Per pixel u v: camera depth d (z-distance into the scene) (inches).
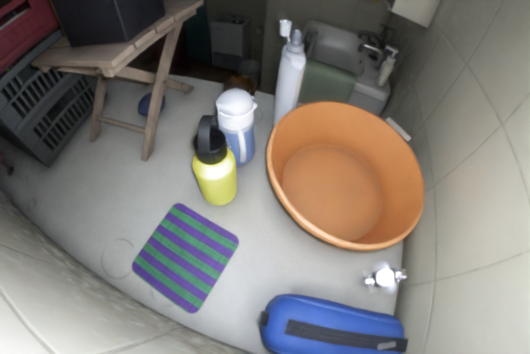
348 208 17.41
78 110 20.24
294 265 15.32
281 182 18.31
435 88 16.38
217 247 15.80
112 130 21.25
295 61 14.08
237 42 69.43
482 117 9.62
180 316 13.35
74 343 4.07
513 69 6.30
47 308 4.79
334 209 17.35
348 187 18.36
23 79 16.61
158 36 13.23
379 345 8.59
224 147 12.62
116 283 14.08
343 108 17.71
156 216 16.82
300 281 14.77
